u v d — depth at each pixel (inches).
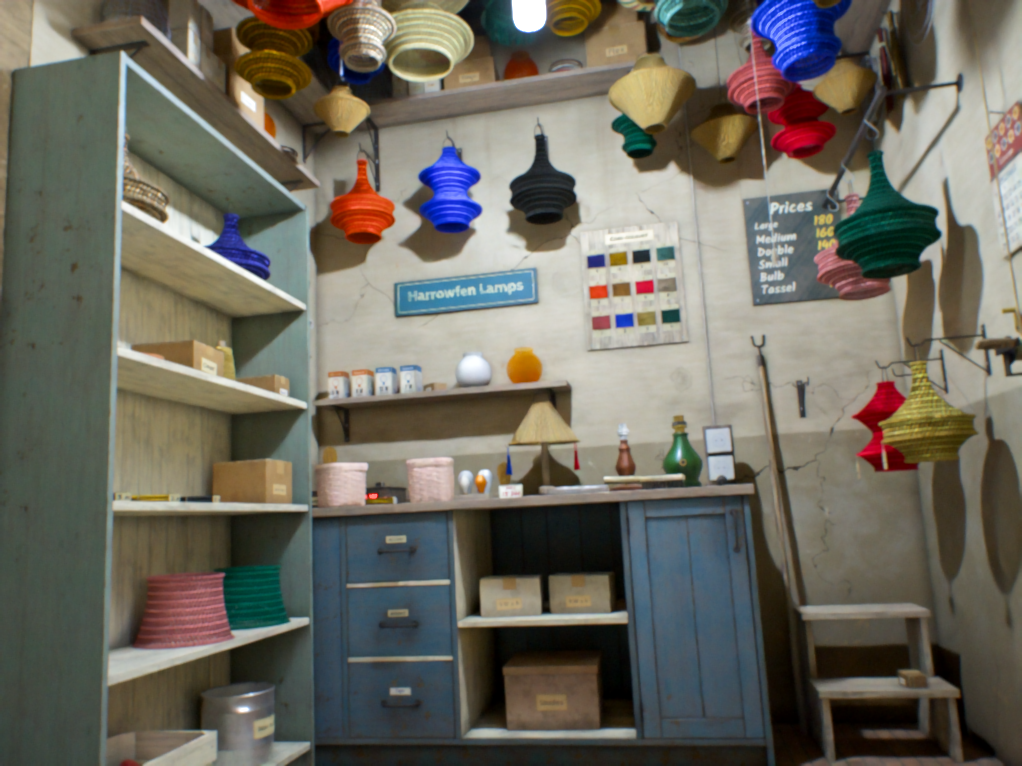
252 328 109.84
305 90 128.76
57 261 71.57
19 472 69.12
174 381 83.25
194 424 99.72
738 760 95.19
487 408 130.86
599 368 128.18
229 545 105.33
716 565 98.07
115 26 82.96
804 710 108.88
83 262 71.01
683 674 96.97
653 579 99.30
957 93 90.34
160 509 74.17
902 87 106.37
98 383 68.87
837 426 119.76
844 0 95.07
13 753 65.31
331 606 106.71
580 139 134.58
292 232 110.81
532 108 137.14
